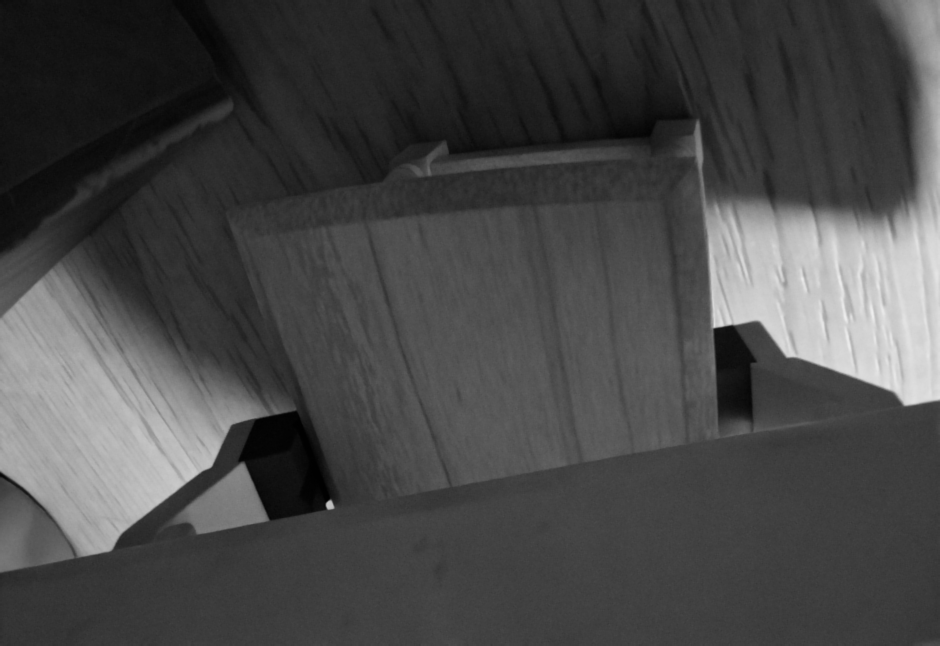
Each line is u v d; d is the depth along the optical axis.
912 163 0.127
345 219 0.109
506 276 0.106
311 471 0.147
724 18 0.123
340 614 0.084
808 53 0.122
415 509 0.095
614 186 0.094
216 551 0.098
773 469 0.084
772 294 0.156
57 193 0.121
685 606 0.073
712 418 0.112
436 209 0.103
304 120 0.165
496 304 0.110
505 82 0.146
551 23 0.135
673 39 0.129
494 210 0.100
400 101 0.156
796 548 0.074
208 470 0.135
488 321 0.112
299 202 0.111
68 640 0.091
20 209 0.115
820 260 0.147
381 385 0.126
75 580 0.101
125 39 0.128
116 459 0.266
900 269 0.141
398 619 0.081
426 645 0.077
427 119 0.157
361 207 0.107
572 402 0.116
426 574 0.085
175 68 0.137
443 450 0.130
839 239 0.143
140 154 0.138
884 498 0.076
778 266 0.151
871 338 0.153
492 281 0.107
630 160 0.093
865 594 0.067
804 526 0.076
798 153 0.135
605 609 0.075
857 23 0.114
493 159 0.147
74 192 0.125
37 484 0.295
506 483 0.095
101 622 0.092
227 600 0.090
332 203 0.109
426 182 0.103
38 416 0.267
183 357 0.224
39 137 0.111
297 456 0.137
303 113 0.164
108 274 0.213
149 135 0.140
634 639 0.071
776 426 0.121
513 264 0.105
